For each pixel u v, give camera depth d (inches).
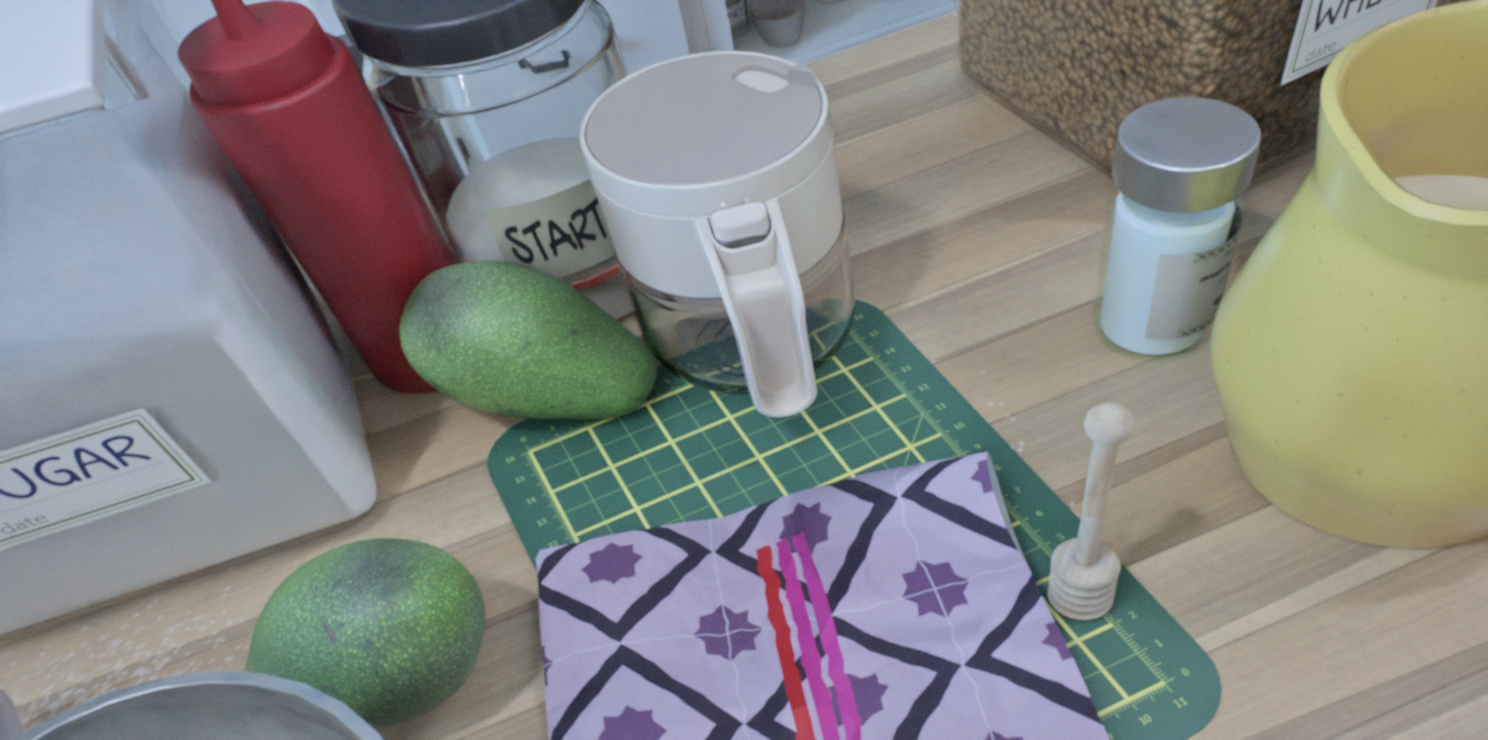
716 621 15.84
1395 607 14.84
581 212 18.20
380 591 13.66
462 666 14.37
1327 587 15.15
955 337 19.10
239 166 16.26
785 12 79.97
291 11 15.69
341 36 19.95
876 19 80.08
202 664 16.97
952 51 24.66
